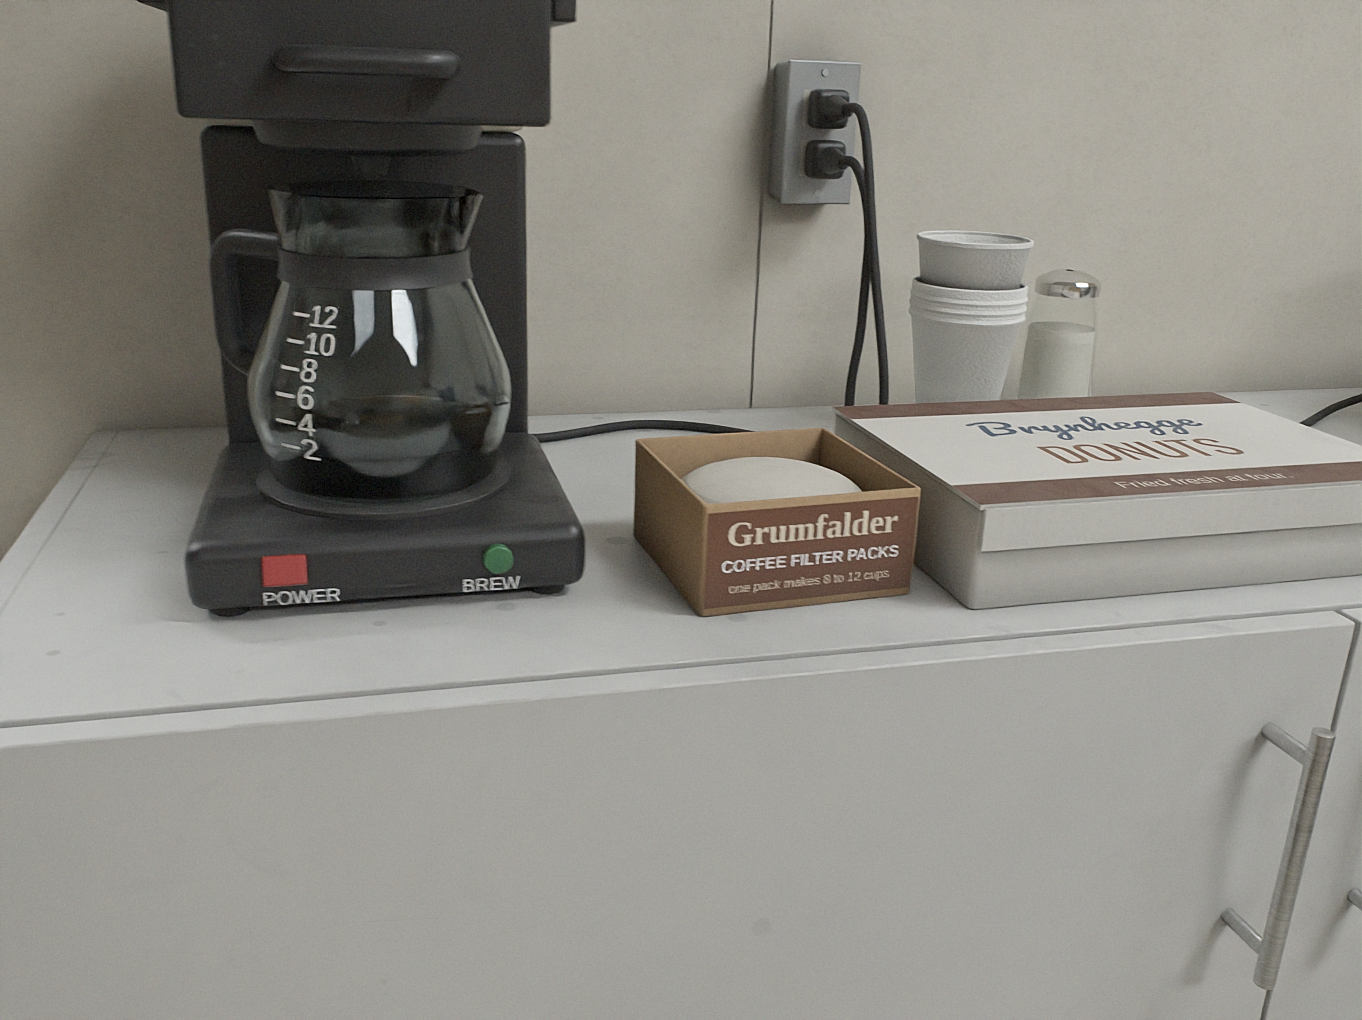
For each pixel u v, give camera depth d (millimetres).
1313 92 1122
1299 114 1126
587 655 606
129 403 951
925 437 774
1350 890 755
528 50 573
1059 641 644
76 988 557
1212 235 1145
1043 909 694
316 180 751
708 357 1059
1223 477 712
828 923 657
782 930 651
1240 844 717
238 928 568
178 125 895
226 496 683
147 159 897
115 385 944
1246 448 774
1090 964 719
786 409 1086
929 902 671
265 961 577
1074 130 1075
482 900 596
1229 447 775
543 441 957
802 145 976
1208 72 1089
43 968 549
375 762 557
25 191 884
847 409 836
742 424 1033
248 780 544
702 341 1053
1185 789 691
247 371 727
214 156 732
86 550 716
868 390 1109
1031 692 639
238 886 560
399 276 637
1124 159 1096
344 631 623
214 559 613
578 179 981
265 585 617
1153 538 685
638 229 1007
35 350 922
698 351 1055
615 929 623
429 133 616
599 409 1050
